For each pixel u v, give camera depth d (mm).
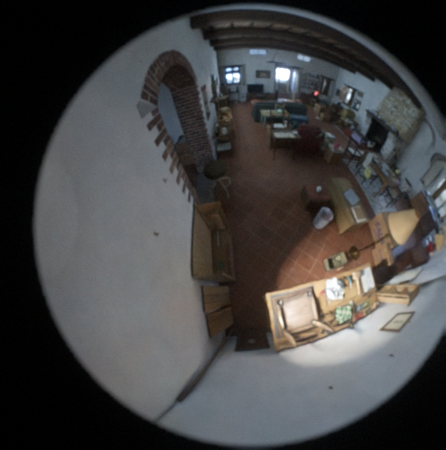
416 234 2328
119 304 319
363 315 1104
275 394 383
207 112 2663
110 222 369
